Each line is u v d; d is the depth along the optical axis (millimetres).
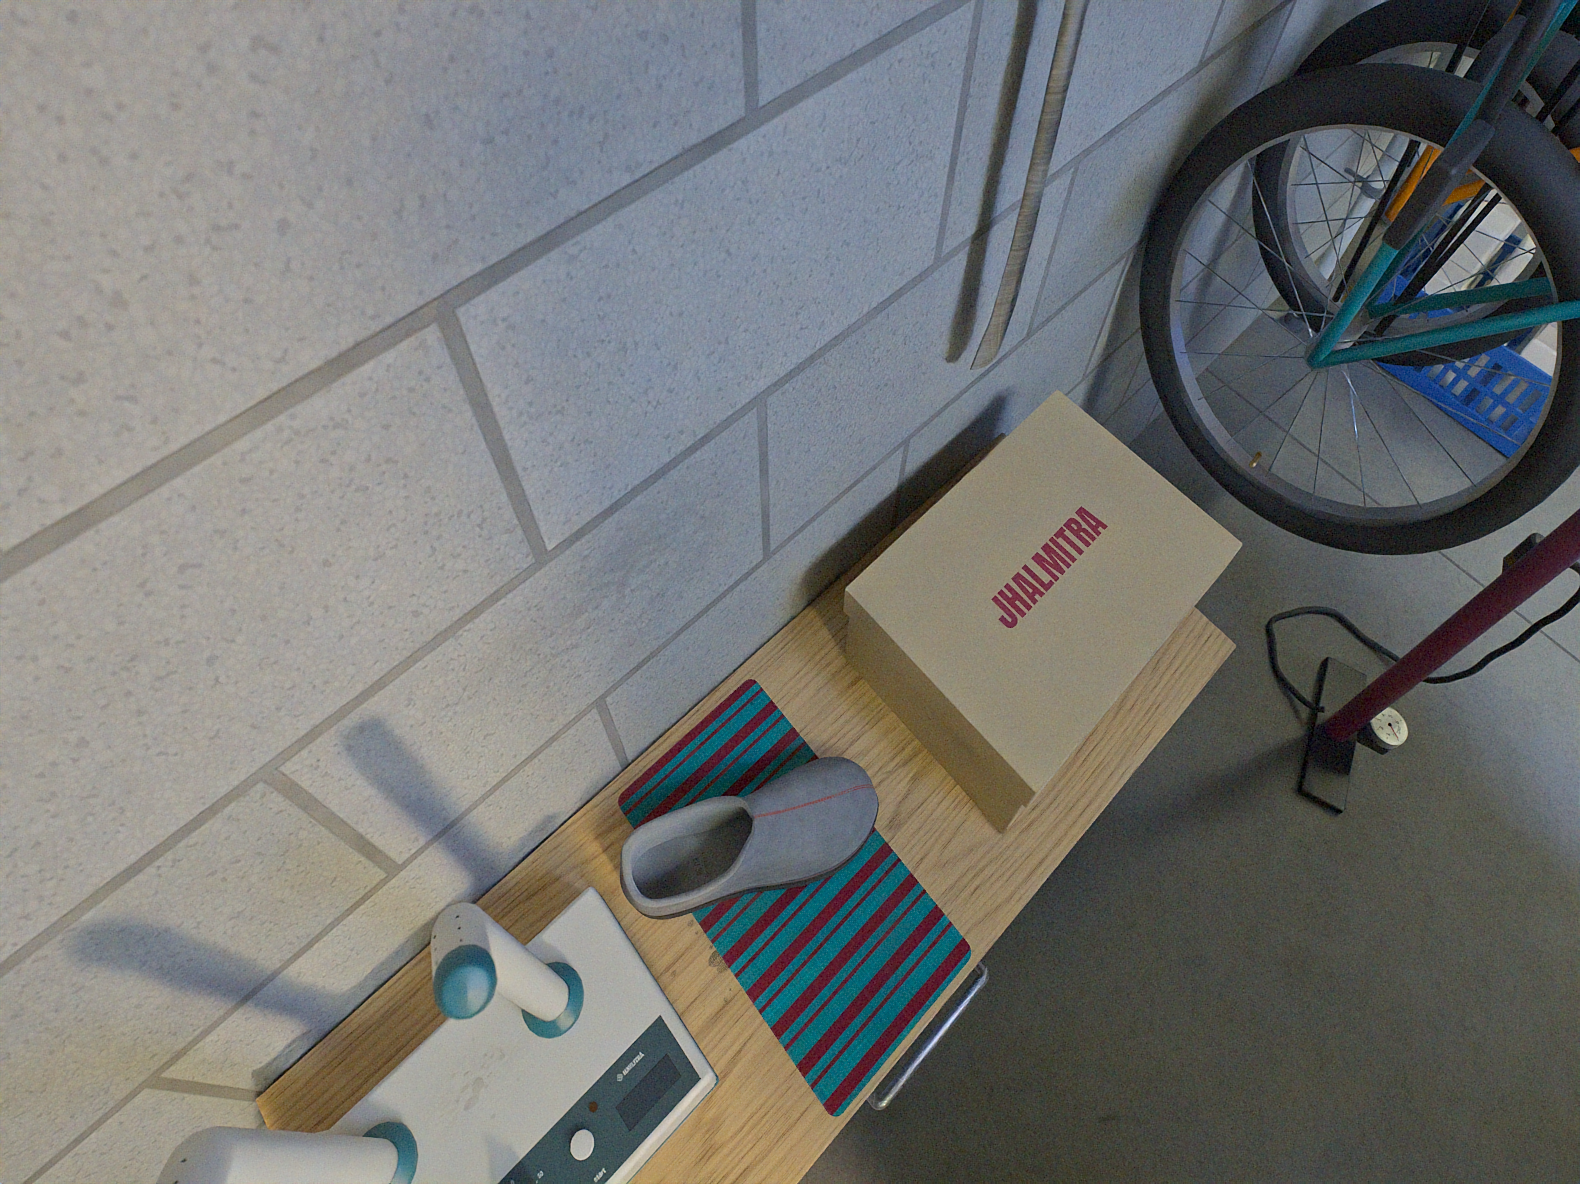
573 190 423
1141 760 887
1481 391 1653
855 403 766
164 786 461
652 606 721
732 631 866
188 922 539
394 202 363
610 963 717
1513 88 657
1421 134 755
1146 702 917
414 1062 679
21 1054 503
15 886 430
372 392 410
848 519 909
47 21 256
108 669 396
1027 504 872
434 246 388
